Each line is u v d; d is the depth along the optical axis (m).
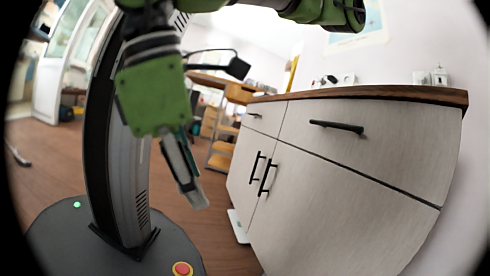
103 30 1.145
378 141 0.196
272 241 0.385
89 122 0.129
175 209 0.701
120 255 0.144
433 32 0.162
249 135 0.766
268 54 3.652
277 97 0.553
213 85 1.719
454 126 0.068
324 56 0.826
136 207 0.192
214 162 1.585
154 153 1.344
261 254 0.411
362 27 0.168
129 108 0.081
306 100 0.405
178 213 0.680
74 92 0.845
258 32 2.809
